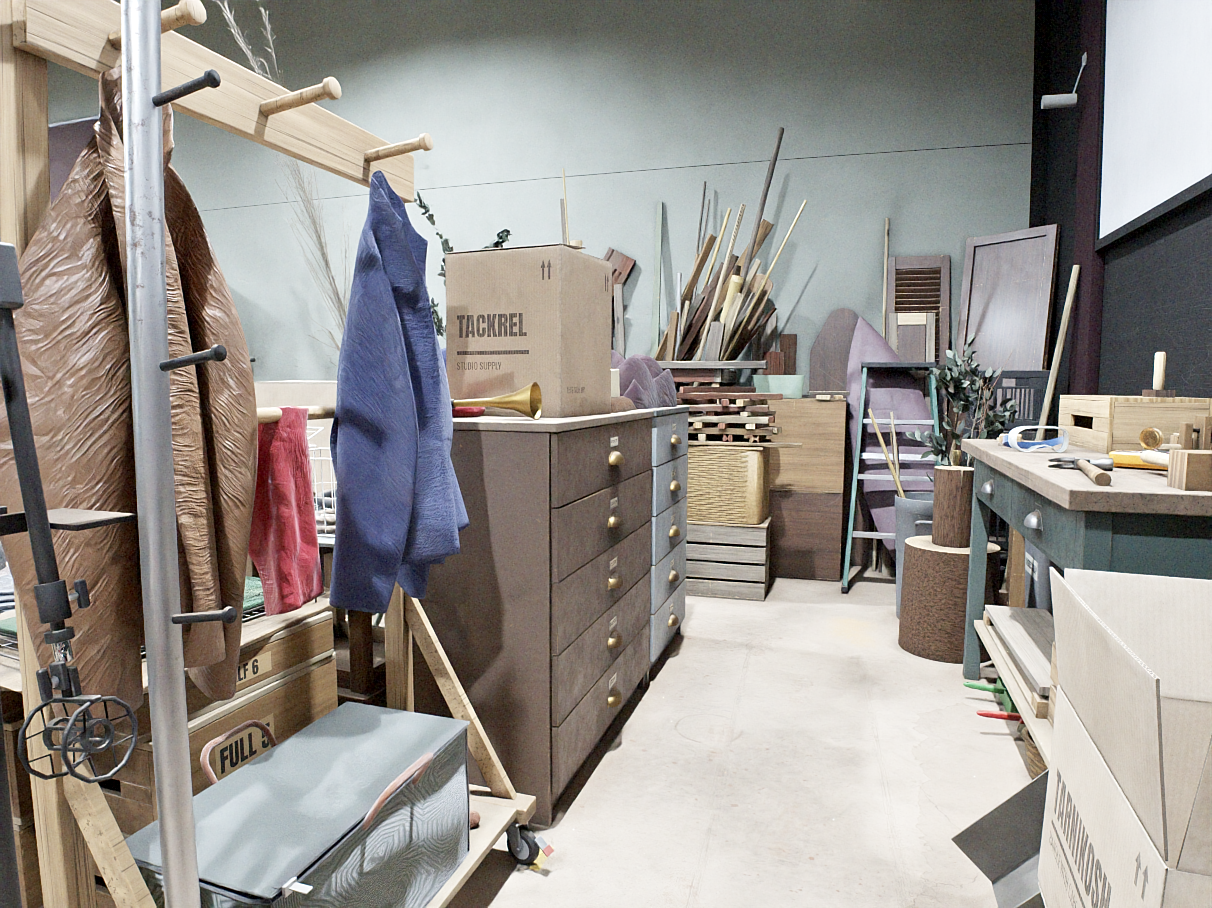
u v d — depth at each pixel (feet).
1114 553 4.623
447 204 16.933
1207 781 1.767
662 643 9.107
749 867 5.346
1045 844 3.079
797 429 13.258
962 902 4.935
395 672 5.548
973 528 8.652
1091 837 2.488
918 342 13.847
